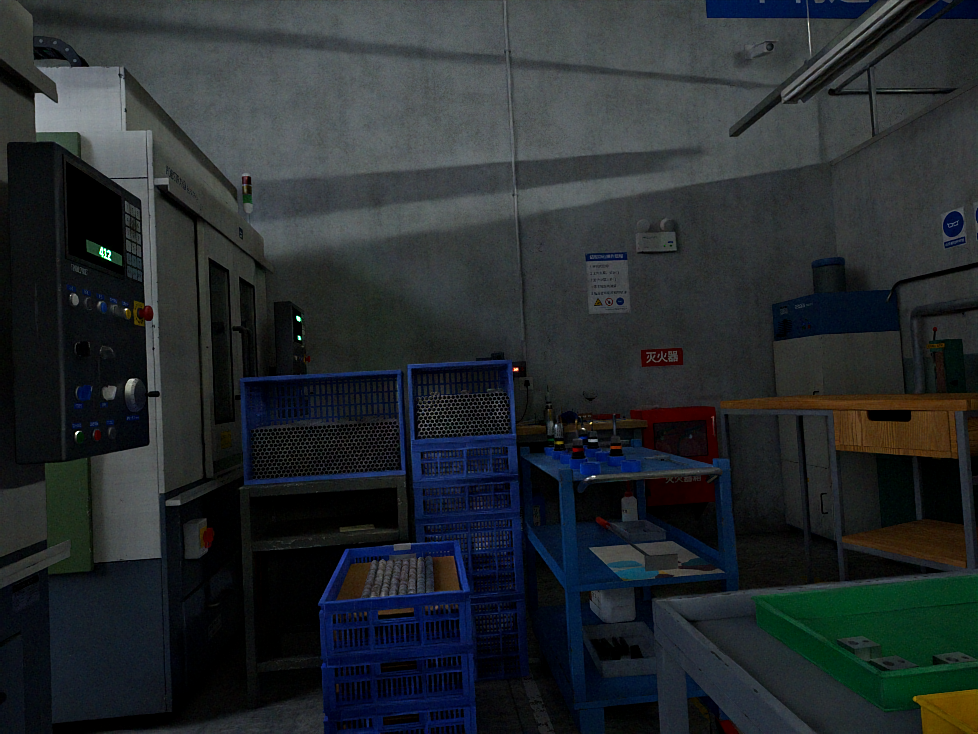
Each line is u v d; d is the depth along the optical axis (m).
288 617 2.729
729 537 1.862
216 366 3.799
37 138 2.223
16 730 1.384
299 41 4.348
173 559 2.283
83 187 1.388
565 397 4.420
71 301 1.311
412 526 4.283
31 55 1.575
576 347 4.442
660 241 4.481
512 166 4.439
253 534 2.473
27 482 1.475
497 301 4.403
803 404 2.570
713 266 4.563
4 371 1.413
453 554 2.319
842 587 0.789
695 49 4.620
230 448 2.878
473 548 2.472
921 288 3.890
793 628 0.696
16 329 1.273
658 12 4.605
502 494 2.475
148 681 2.207
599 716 1.802
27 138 1.541
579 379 4.435
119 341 1.525
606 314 4.473
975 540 2.032
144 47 4.247
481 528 2.471
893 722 0.548
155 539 2.229
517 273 4.425
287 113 4.319
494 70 4.470
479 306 4.389
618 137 4.536
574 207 4.483
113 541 2.215
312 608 2.740
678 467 1.967
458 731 1.756
